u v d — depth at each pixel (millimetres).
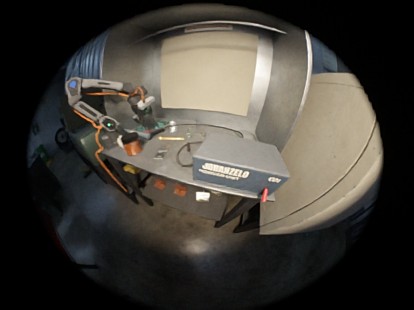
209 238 725
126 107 445
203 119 671
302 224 189
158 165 309
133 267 332
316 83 133
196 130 548
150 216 845
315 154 205
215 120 653
